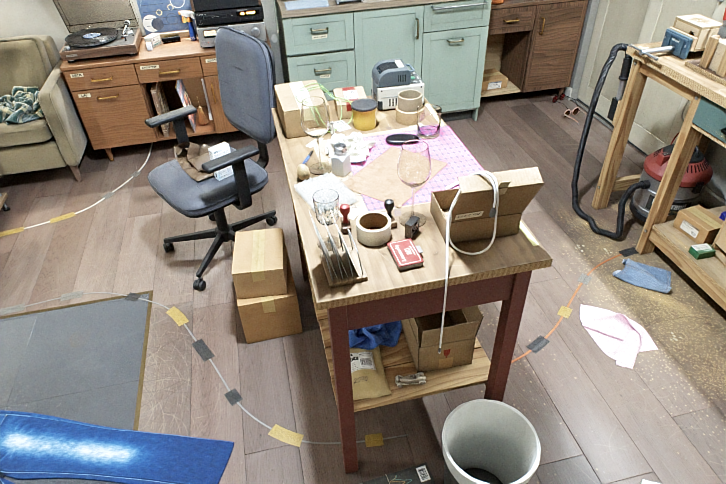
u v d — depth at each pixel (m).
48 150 3.128
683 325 2.264
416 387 1.720
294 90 1.931
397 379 1.733
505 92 3.905
